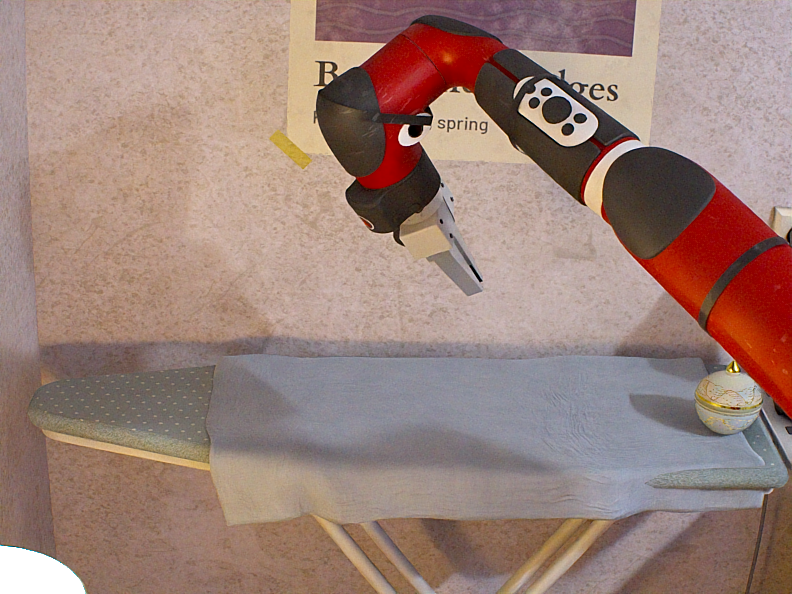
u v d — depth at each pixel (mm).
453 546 2209
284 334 2078
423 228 1675
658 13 1910
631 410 1875
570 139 1472
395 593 1895
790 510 2195
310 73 1939
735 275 1177
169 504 2179
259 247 2029
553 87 1510
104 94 1946
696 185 1231
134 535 2199
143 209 2007
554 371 1984
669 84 1948
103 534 2198
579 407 1880
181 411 1831
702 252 1201
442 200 1711
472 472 1704
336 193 2002
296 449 1730
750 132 1973
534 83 1510
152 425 1789
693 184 1232
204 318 2068
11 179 1881
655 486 1719
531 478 1707
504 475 1705
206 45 1923
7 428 1893
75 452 2146
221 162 1984
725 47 1928
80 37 1916
